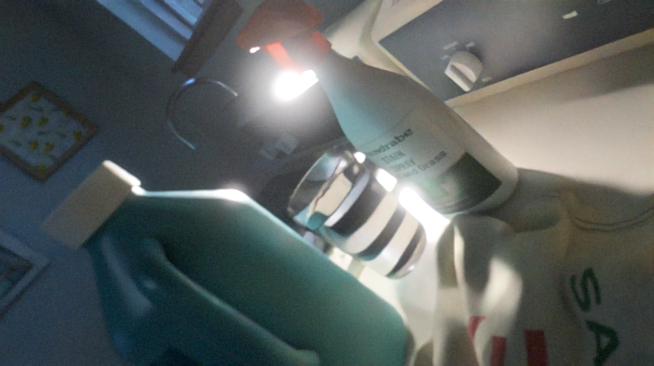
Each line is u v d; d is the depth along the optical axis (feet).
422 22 1.822
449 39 1.819
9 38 6.553
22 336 5.649
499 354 0.907
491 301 1.011
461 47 1.820
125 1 5.723
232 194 1.236
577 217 1.126
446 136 1.327
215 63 5.259
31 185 6.155
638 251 0.884
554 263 0.968
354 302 1.226
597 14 1.422
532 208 1.227
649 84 1.296
